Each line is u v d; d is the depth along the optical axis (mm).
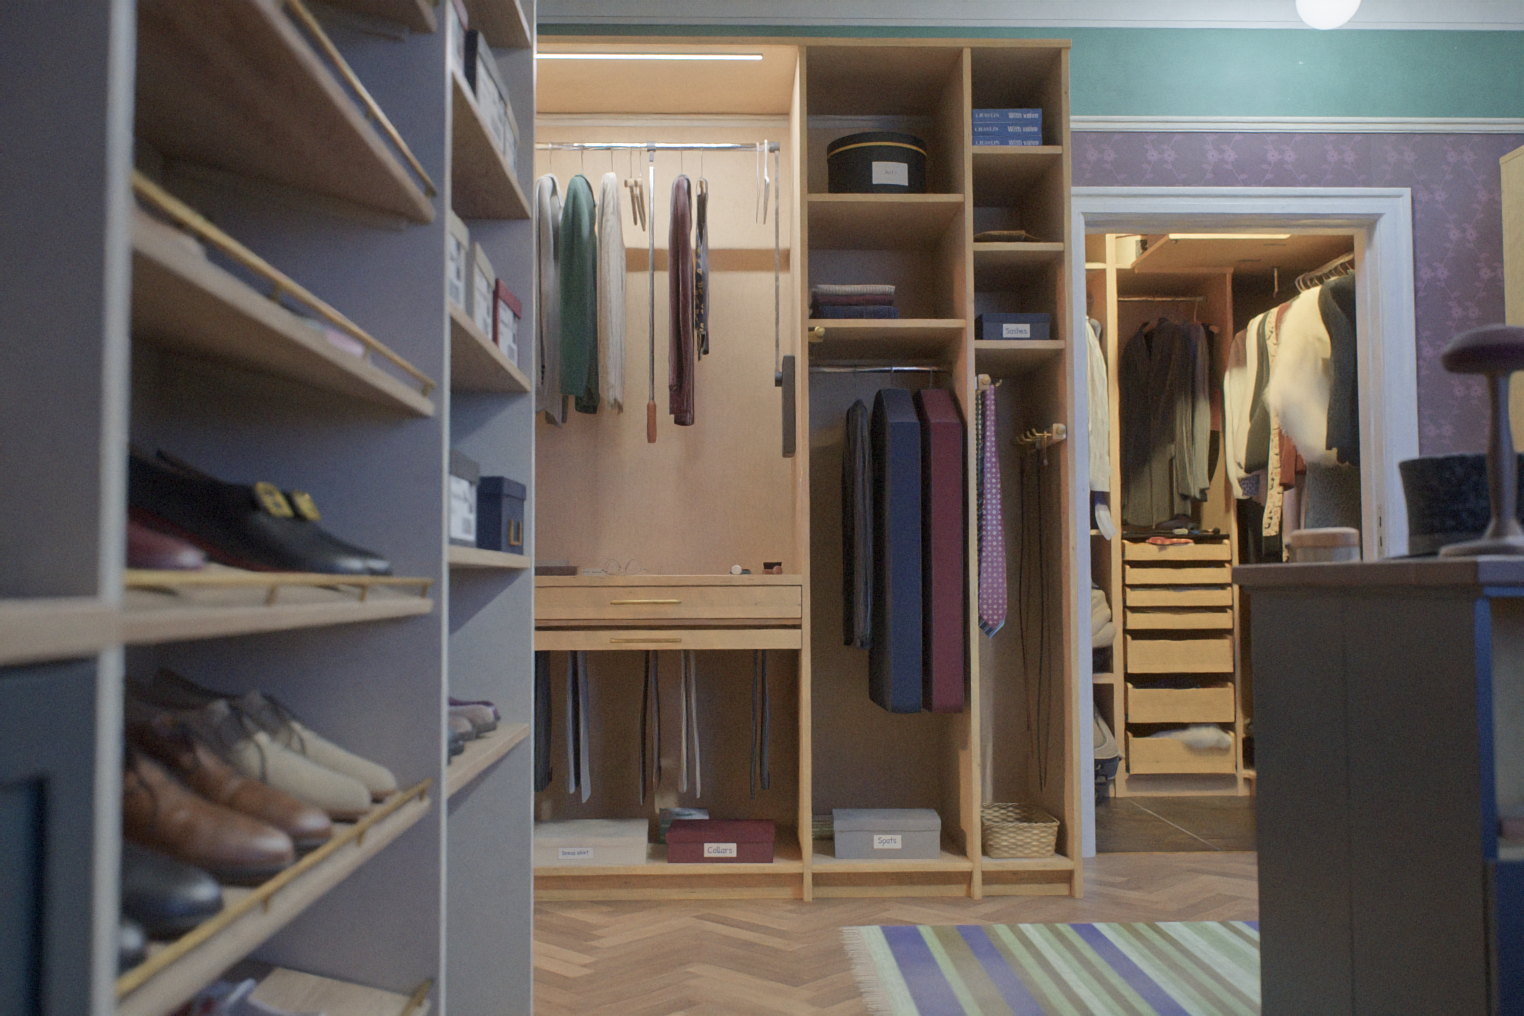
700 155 4436
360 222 1657
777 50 3909
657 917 3591
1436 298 4494
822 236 4266
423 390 1649
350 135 1342
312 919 1614
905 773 4356
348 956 1613
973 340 3853
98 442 744
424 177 1588
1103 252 5715
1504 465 1553
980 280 4265
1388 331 4464
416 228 1659
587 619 3820
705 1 4437
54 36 754
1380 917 1686
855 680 4366
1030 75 4112
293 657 1629
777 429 4399
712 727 4345
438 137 1665
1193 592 5597
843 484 4283
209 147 1542
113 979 818
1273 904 2015
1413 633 1603
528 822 2374
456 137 1982
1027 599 4137
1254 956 3170
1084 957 3169
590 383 3973
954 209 3965
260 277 1650
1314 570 1832
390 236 1657
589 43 3855
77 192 750
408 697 1630
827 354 4316
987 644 4384
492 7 2270
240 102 1319
